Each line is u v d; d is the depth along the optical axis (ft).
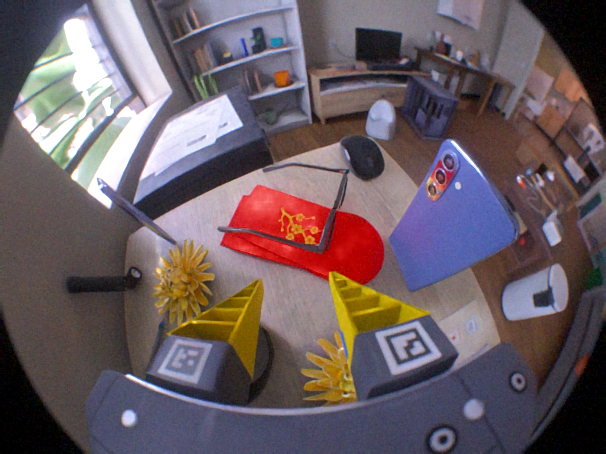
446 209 0.344
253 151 1.002
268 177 0.970
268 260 0.752
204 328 0.232
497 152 4.106
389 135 4.461
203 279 0.701
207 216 0.902
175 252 0.773
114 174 1.080
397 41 3.330
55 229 0.357
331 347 0.533
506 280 2.341
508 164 3.799
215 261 0.776
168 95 2.128
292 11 2.227
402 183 0.855
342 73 3.675
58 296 0.292
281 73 3.956
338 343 0.534
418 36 3.476
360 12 2.787
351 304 0.270
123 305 0.736
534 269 2.169
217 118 1.183
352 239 0.713
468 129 4.767
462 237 0.307
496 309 2.154
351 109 4.710
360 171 0.850
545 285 1.121
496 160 3.920
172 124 1.371
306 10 2.632
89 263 0.571
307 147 4.669
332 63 4.357
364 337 0.181
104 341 0.472
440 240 0.390
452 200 0.317
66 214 0.447
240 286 0.711
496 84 4.149
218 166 0.988
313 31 3.275
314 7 2.572
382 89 4.268
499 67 3.746
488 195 0.214
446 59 3.130
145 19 0.916
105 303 0.599
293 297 0.671
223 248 0.802
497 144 4.327
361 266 0.660
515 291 1.857
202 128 1.146
